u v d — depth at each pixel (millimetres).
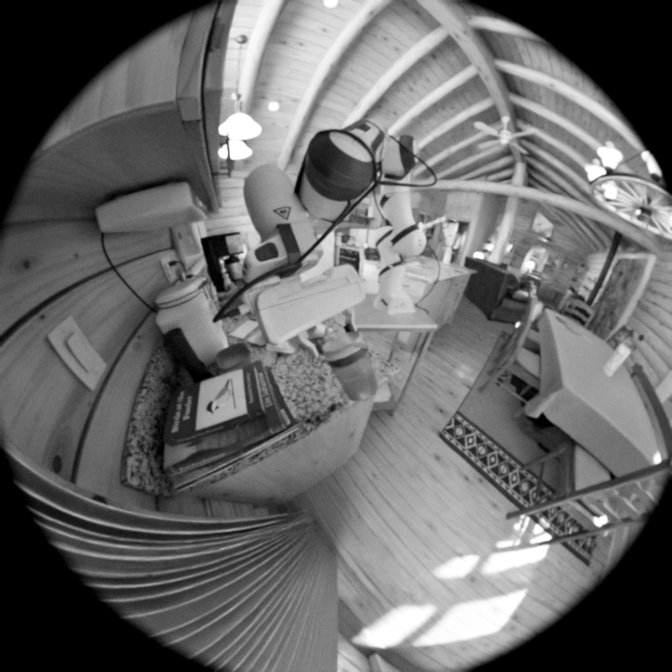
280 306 207
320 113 1489
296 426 305
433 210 4409
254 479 343
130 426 168
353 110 1468
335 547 549
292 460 409
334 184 164
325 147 134
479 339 2122
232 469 233
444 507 676
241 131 849
